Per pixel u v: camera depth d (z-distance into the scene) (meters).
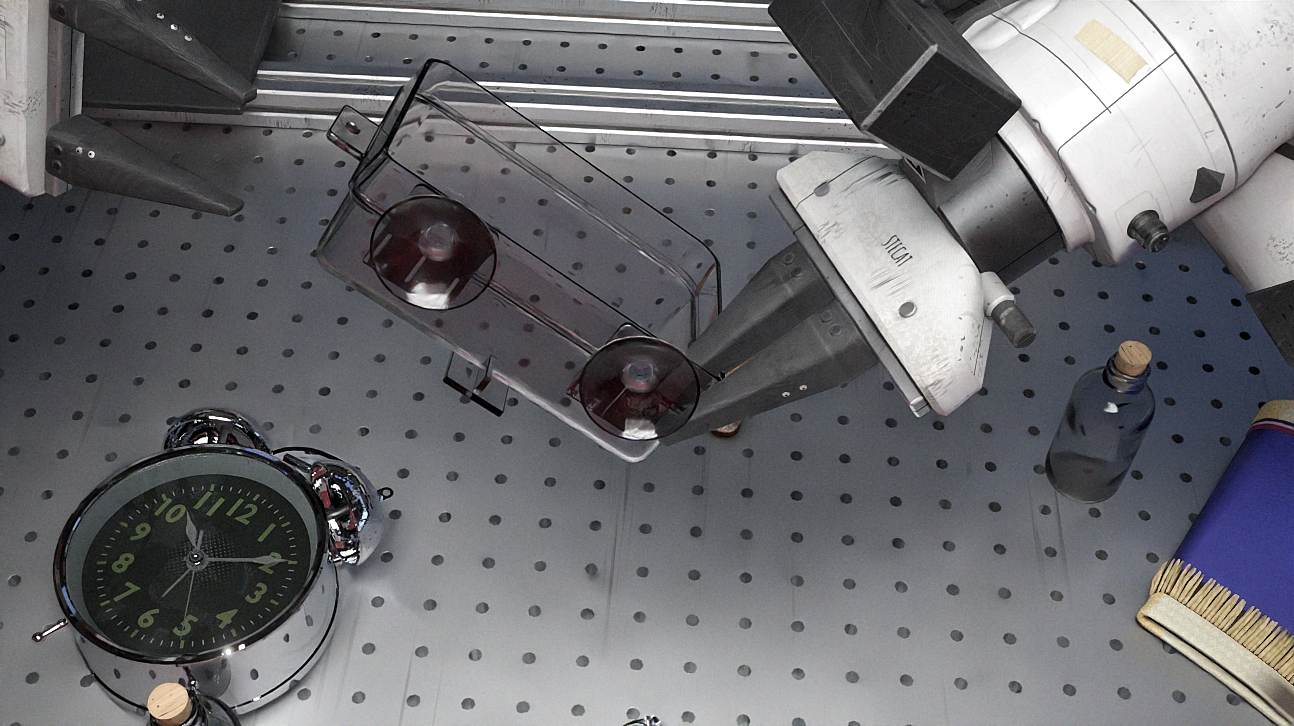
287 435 0.750
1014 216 0.469
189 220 0.846
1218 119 0.448
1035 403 0.773
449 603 0.690
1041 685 0.669
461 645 0.676
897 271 0.478
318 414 0.759
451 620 0.684
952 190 0.468
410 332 0.796
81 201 0.854
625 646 0.678
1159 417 0.768
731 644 0.679
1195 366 0.791
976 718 0.658
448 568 0.702
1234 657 0.664
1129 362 0.661
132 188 0.545
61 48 0.533
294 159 0.880
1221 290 0.826
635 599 0.693
